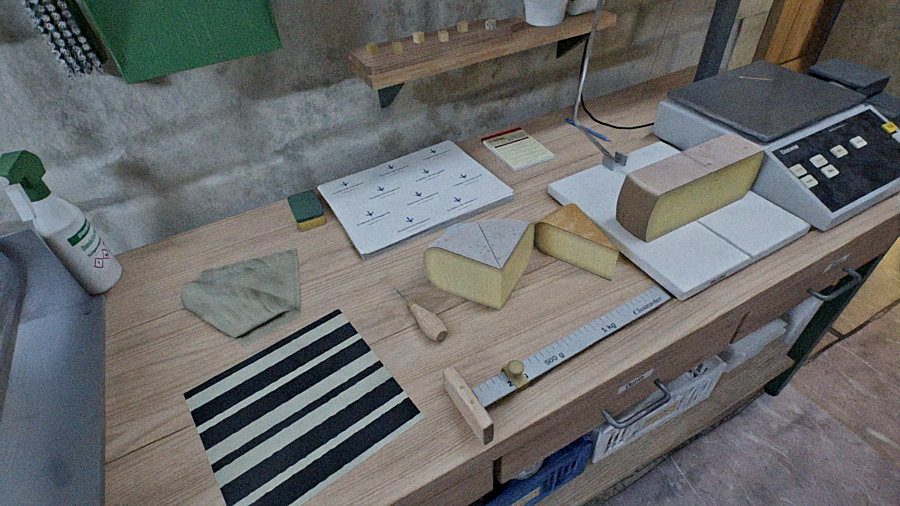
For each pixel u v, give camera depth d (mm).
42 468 588
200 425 631
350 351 705
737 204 859
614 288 769
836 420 1473
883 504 1295
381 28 924
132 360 717
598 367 664
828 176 845
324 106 961
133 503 563
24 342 738
